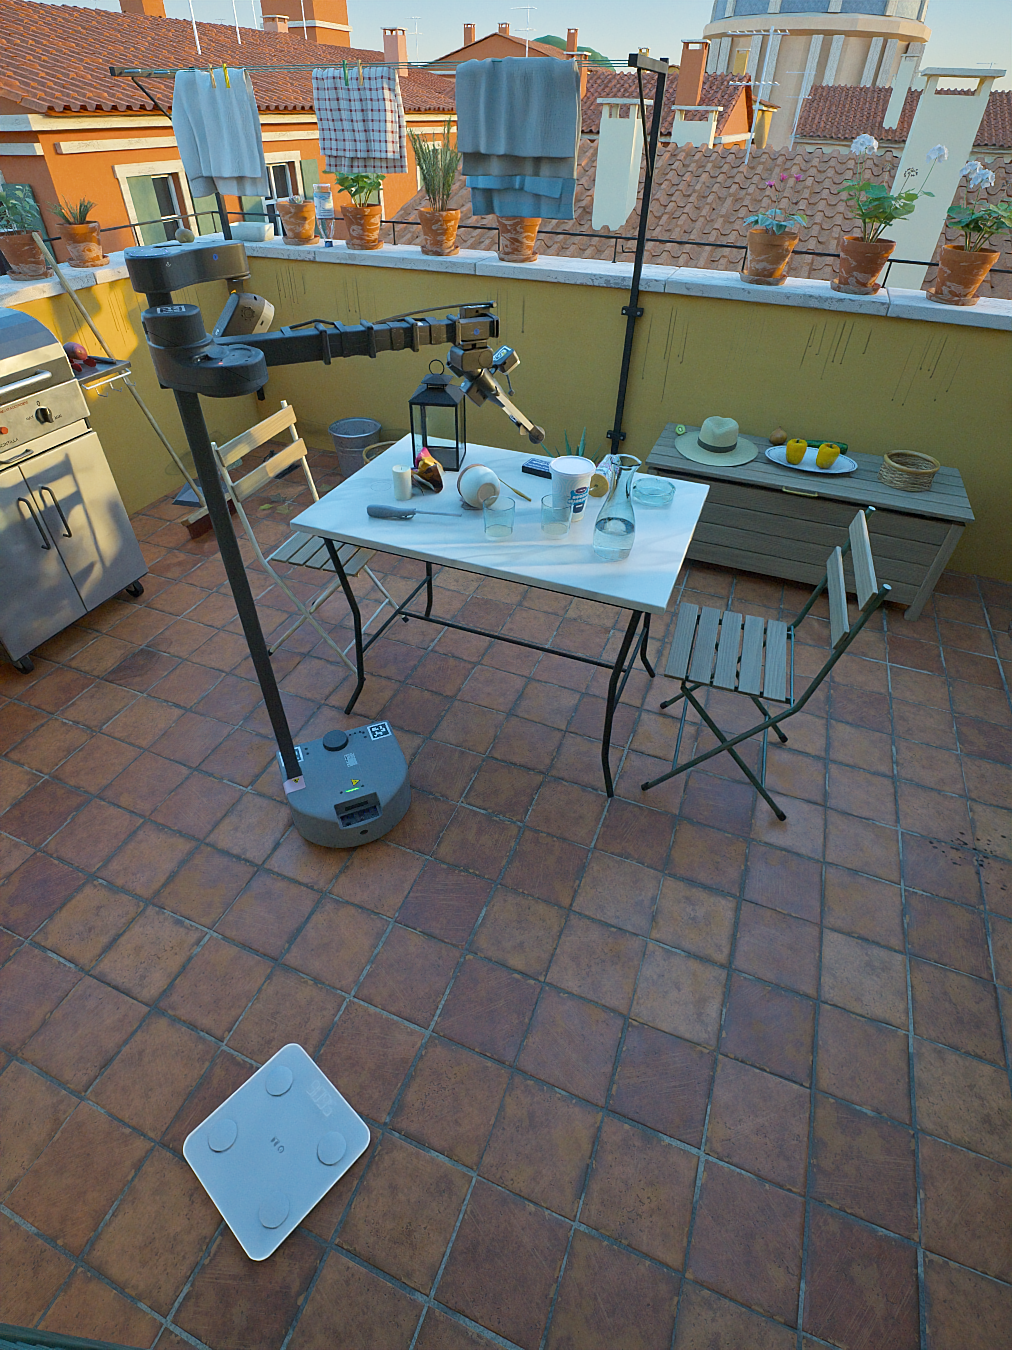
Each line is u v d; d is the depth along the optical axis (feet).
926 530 8.063
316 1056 4.710
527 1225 3.989
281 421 7.052
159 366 3.355
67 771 6.687
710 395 9.662
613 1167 4.220
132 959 5.222
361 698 7.558
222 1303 3.690
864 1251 3.889
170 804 6.390
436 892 5.714
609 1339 3.598
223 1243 3.897
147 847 6.017
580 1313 3.681
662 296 9.113
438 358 10.916
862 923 5.521
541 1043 4.793
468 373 4.500
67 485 7.476
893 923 5.520
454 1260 3.857
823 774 6.763
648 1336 3.607
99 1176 4.134
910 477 8.122
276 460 7.027
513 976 5.165
